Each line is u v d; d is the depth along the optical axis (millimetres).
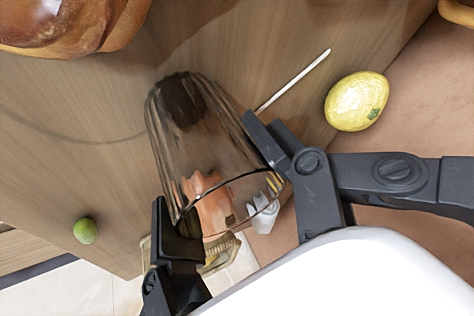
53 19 66
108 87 122
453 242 244
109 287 740
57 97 115
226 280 810
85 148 147
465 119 210
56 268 757
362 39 191
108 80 119
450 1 160
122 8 76
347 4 155
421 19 209
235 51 141
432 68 221
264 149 75
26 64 100
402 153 51
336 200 51
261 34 140
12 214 165
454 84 210
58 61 104
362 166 55
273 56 159
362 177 54
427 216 258
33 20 66
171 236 99
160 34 113
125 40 93
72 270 759
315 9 145
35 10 65
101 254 287
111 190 193
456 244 242
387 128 271
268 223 394
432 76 222
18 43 68
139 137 161
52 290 717
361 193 55
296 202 58
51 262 767
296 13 141
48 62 103
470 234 230
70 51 81
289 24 144
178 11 109
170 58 125
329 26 162
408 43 233
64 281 736
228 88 163
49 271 749
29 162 138
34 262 698
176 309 74
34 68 102
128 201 219
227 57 142
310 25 153
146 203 238
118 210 224
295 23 146
